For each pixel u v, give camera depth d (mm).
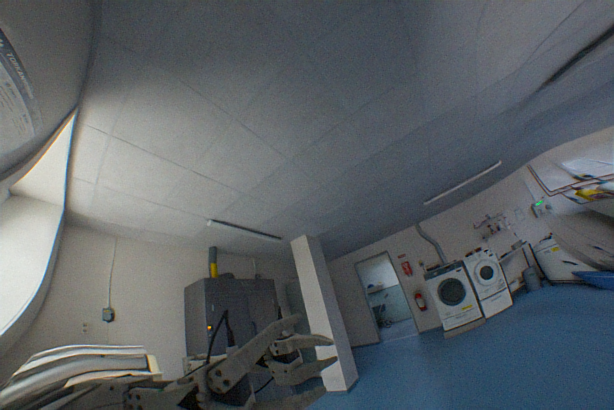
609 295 1605
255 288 2610
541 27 851
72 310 1223
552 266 2009
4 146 413
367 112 1357
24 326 934
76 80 578
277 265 4116
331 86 1128
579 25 916
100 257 1702
